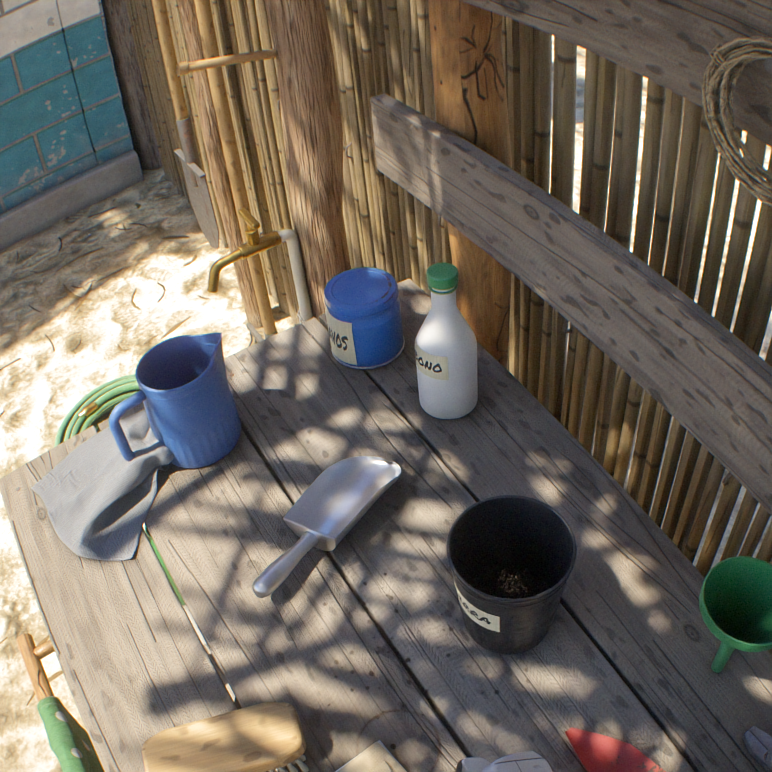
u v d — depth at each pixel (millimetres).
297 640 867
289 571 877
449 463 973
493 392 1026
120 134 2674
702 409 711
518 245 826
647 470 1129
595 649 847
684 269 834
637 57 511
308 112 1102
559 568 811
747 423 664
